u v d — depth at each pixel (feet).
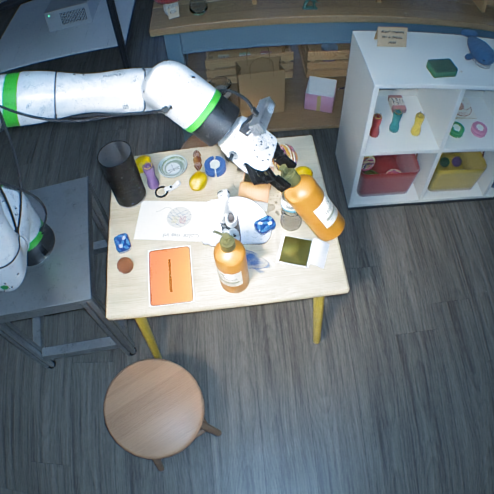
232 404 5.387
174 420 4.372
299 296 4.195
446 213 6.602
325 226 3.624
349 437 5.123
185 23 4.992
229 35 5.326
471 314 5.799
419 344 5.645
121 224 4.639
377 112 5.867
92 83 3.064
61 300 4.235
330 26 5.288
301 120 6.888
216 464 5.029
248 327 5.869
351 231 6.508
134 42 8.988
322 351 5.672
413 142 5.594
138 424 4.355
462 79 4.643
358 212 6.661
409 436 5.073
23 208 3.943
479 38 5.084
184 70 2.849
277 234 4.510
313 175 4.849
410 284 6.065
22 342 4.797
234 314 5.964
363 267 6.222
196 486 4.898
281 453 5.070
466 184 6.372
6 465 4.942
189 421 4.362
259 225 4.484
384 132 5.686
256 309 5.987
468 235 6.402
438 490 4.691
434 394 5.308
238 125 3.062
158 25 5.007
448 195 6.492
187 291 4.241
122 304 4.202
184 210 4.686
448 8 5.145
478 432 5.005
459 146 5.553
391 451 5.000
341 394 5.390
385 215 6.620
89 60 8.789
